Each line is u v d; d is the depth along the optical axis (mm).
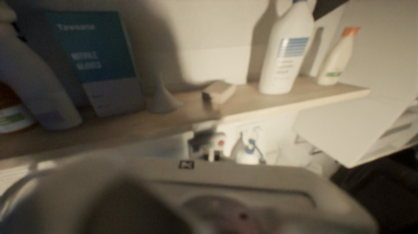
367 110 454
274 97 377
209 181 113
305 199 97
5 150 237
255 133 647
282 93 396
